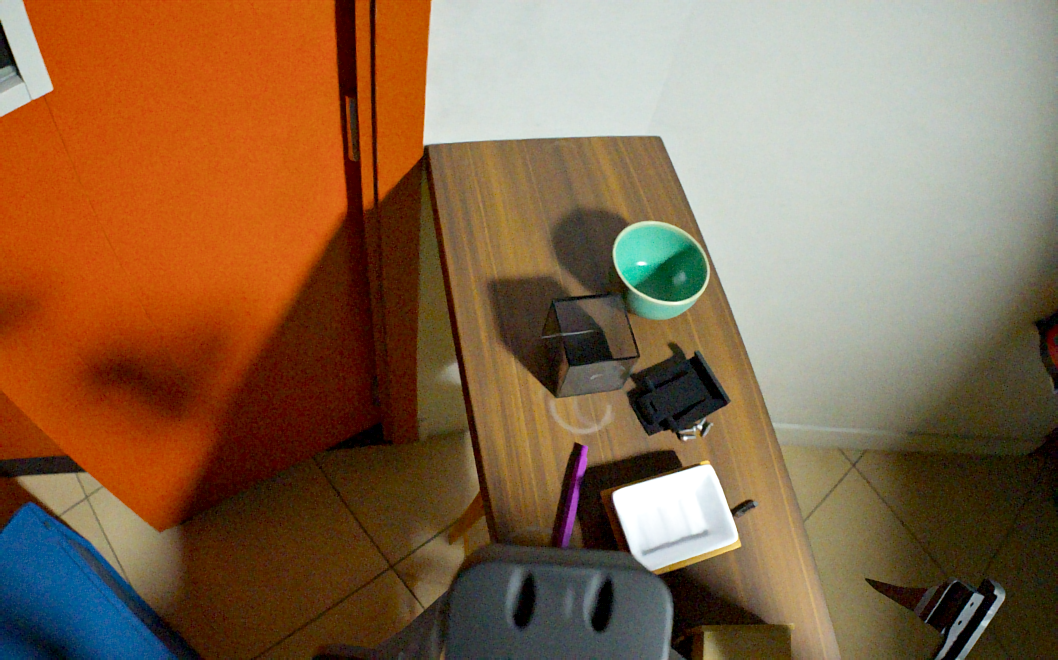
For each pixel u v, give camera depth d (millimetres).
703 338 844
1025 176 980
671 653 240
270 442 1555
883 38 806
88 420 1075
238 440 1459
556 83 892
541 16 790
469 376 777
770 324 1436
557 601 140
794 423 1860
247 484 1658
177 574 1549
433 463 1802
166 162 788
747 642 628
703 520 705
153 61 662
